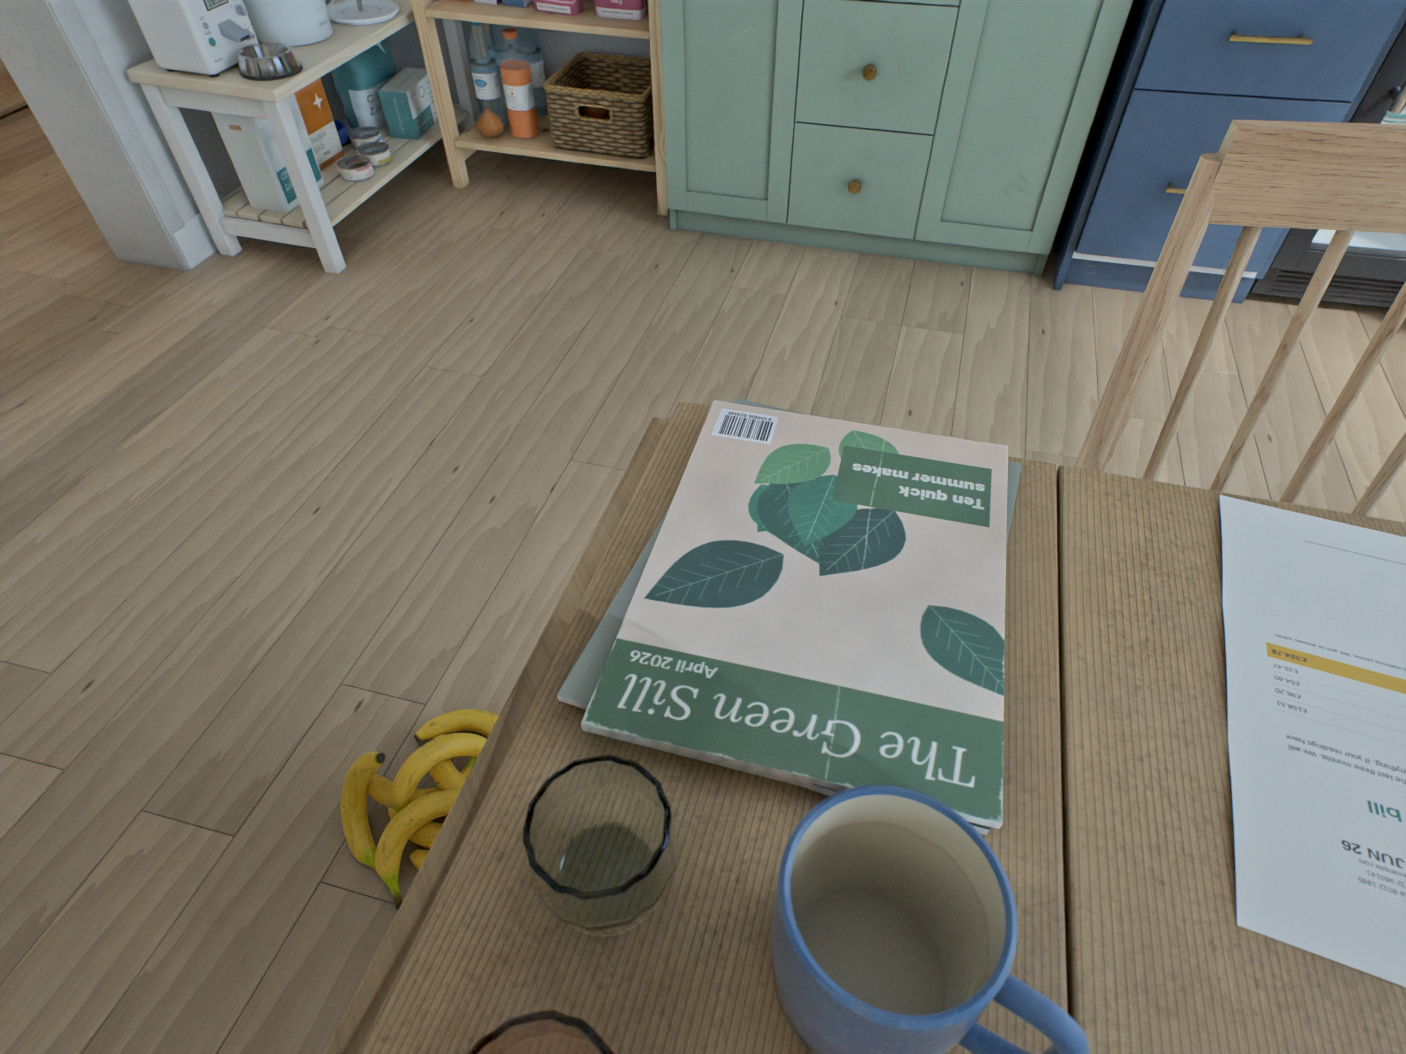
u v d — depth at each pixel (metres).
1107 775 0.432
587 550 0.569
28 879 1.151
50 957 1.084
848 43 1.944
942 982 0.360
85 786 1.241
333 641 1.415
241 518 1.615
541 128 2.558
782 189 2.220
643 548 0.540
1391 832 0.411
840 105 2.040
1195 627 0.497
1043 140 1.984
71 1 1.855
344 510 1.630
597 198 2.550
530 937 0.378
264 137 2.112
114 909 1.122
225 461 1.728
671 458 0.601
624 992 0.363
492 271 2.254
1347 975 0.370
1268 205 0.709
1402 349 1.980
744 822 0.414
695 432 0.621
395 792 1.137
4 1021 1.037
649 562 0.508
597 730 0.433
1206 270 2.048
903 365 1.955
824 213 2.235
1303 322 0.760
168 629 1.434
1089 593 0.514
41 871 1.158
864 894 0.385
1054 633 0.493
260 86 1.921
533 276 2.236
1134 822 0.415
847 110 2.043
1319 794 0.424
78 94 1.948
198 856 1.168
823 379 1.919
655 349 2.004
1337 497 1.646
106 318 2.089
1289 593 0.512
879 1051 0.293
